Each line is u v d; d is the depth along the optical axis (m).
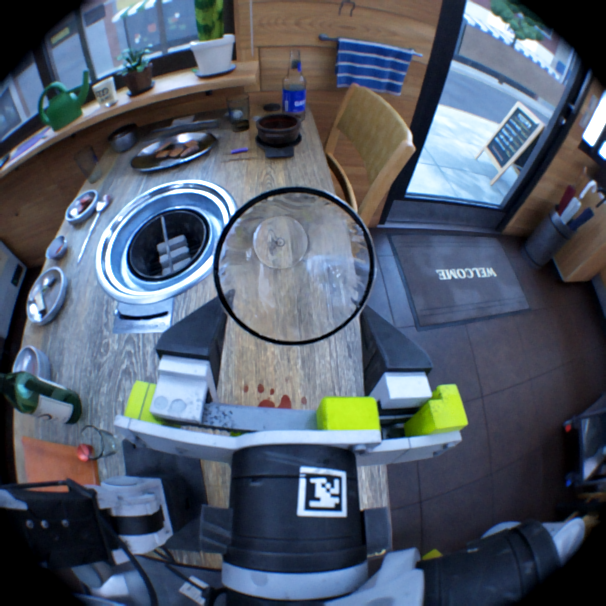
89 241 0.492
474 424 0.993
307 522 0.068
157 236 0.595
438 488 0.869
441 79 0.694
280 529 0.066
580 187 0.975
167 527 0.214
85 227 0.513
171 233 0.616
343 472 0.086
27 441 0.269
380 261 1.366
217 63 0.499
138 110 0.696
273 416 0.109
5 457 0.678
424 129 0.930
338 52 0.576
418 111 0.834
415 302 1.258
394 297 1.274
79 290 0.434
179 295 0.437
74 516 0.103
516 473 0.853
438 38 0.518
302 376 0.386
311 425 0.108
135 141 0.671
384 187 0.585
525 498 0.773
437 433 0.107
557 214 1.063
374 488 0.312
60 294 0.402
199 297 0.437
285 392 0.374
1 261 0.953
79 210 0.522
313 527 0.067
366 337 0.156
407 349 0.133
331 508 0.073
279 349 0.403
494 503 0.795
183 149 0.627
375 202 0.629
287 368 0.390
